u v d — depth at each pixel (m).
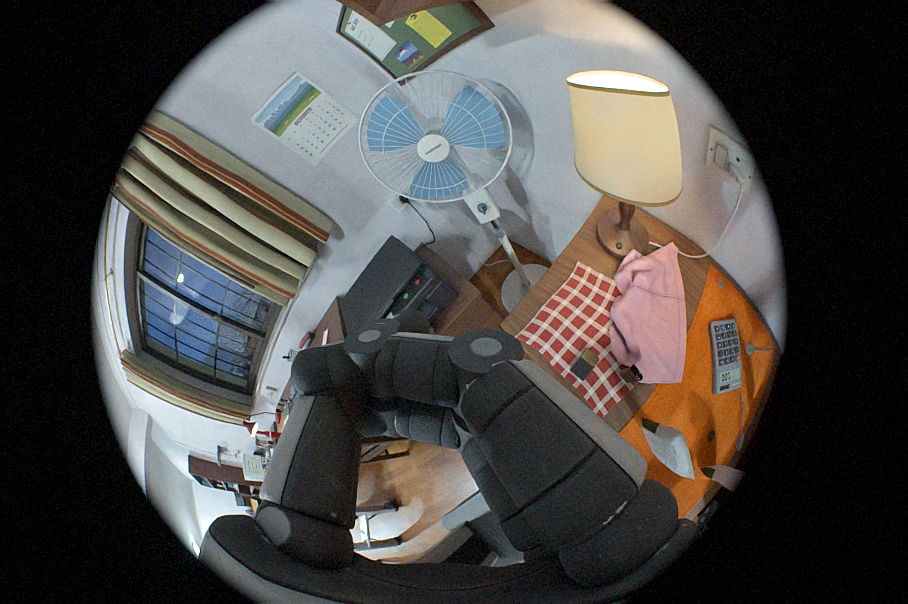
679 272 0.208
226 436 1.034
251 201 0.508
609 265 0.332
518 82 0.258
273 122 0.369
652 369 0.211
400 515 0.975
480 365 0.050
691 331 0.168
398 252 0.690
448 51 0.241
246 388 1.109
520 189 0.748
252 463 1.090
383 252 0.761
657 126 0.059
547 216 0.762
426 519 0.875
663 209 0.233
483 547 0.433
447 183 0.489
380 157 0.718
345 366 0.061
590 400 0.274
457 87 0.389
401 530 0.897
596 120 0.119
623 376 0.239
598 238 0.354
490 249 1.405
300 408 0.050
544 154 0.458
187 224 0.287
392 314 0.611
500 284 1.313
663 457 0.089
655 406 0.182
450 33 0.163
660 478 0.101
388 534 0.916
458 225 1.153
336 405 0.057
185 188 0.230
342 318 0.899
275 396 1.169
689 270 0.190
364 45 0.255
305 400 0.054
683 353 0.171
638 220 0.285
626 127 0.092
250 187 0.412
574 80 0.116
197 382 0.724
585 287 0.355
